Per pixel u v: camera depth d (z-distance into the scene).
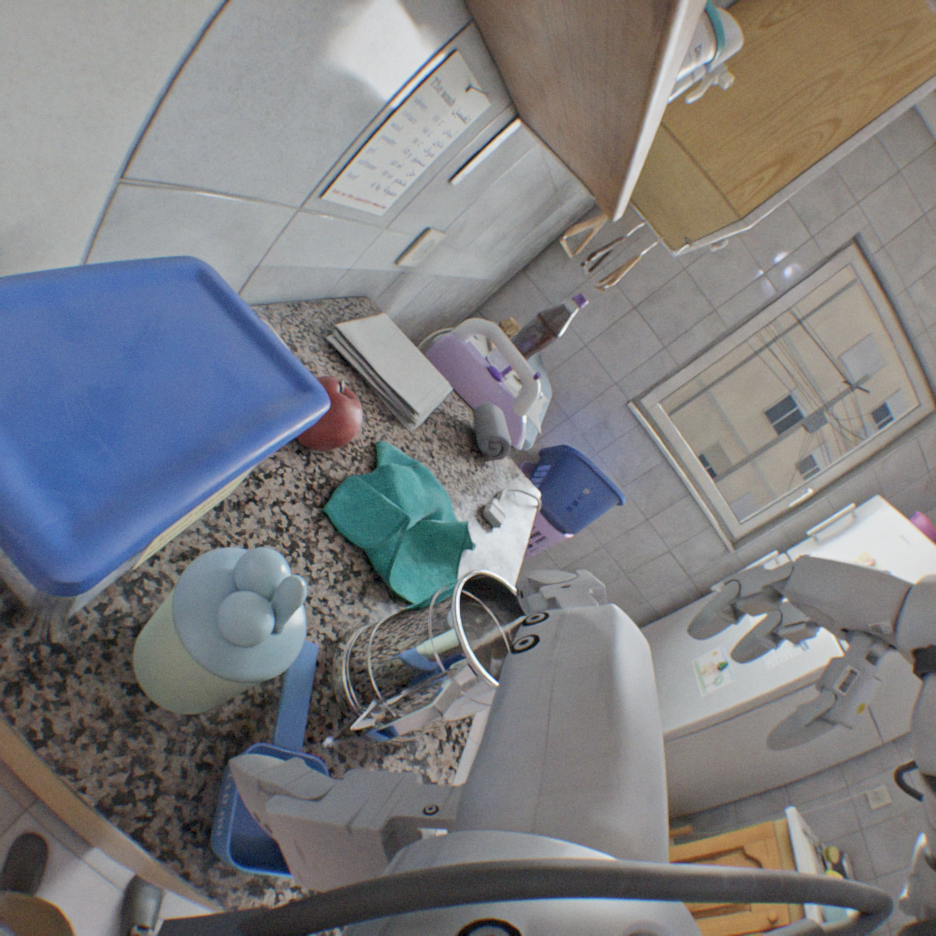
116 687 0.191
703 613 0.307
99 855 0.564
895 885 0.822
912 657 0.168
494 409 0.713
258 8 0.167
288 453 0.395
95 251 0.238
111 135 0.176
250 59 0.198
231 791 0.179
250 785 0.109
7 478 0.115
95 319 0.179
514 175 0.702
